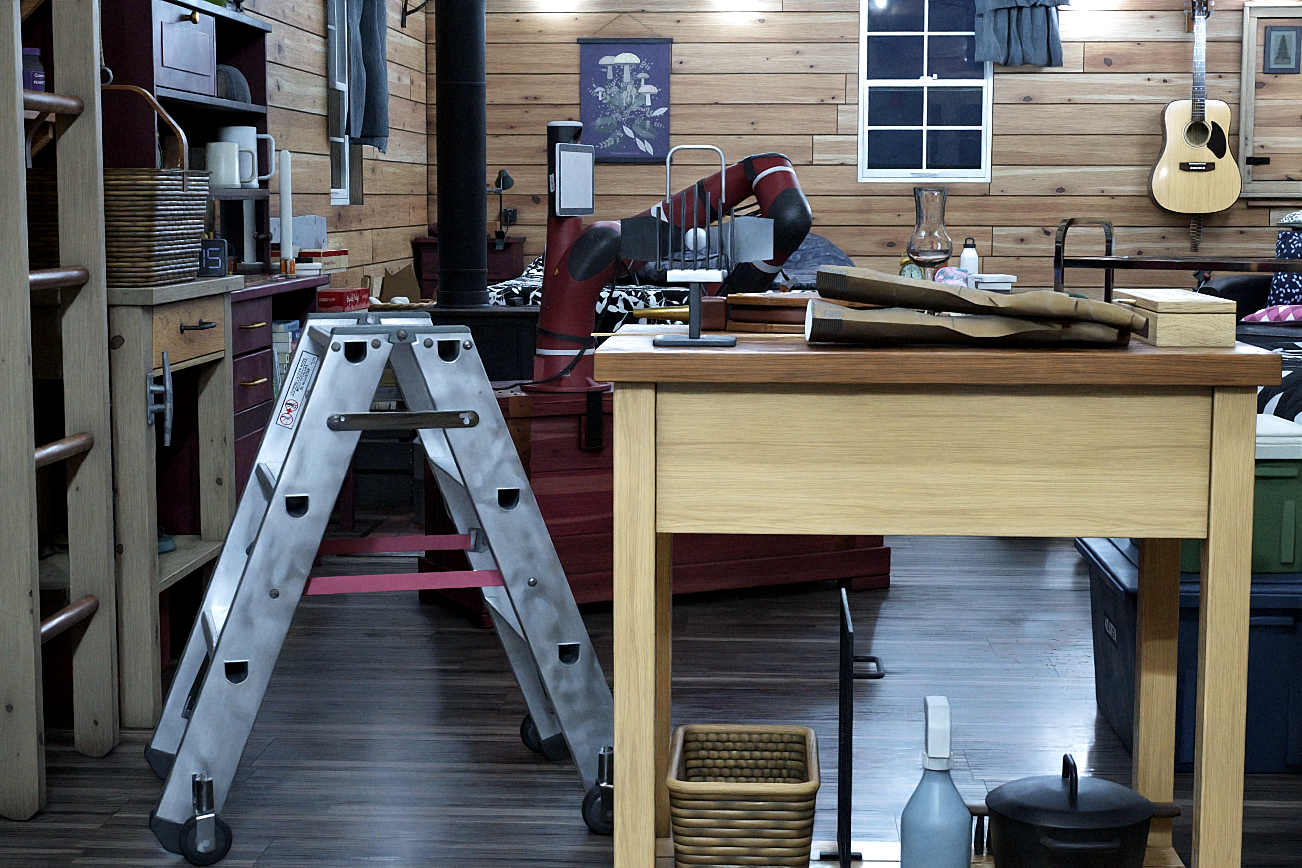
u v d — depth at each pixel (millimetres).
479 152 6389
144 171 3650
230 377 4310
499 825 3206
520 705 3964
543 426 4690
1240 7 9378
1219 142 9254
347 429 3026
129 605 3761
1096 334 2224
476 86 6358
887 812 3277
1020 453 2221
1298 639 3449
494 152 9640
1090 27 9426
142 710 3782
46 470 4357
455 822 3221
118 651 3949
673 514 2249
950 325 2233
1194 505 2217
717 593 5087
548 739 3565
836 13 9481
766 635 4601
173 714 3402
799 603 4964
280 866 3009
